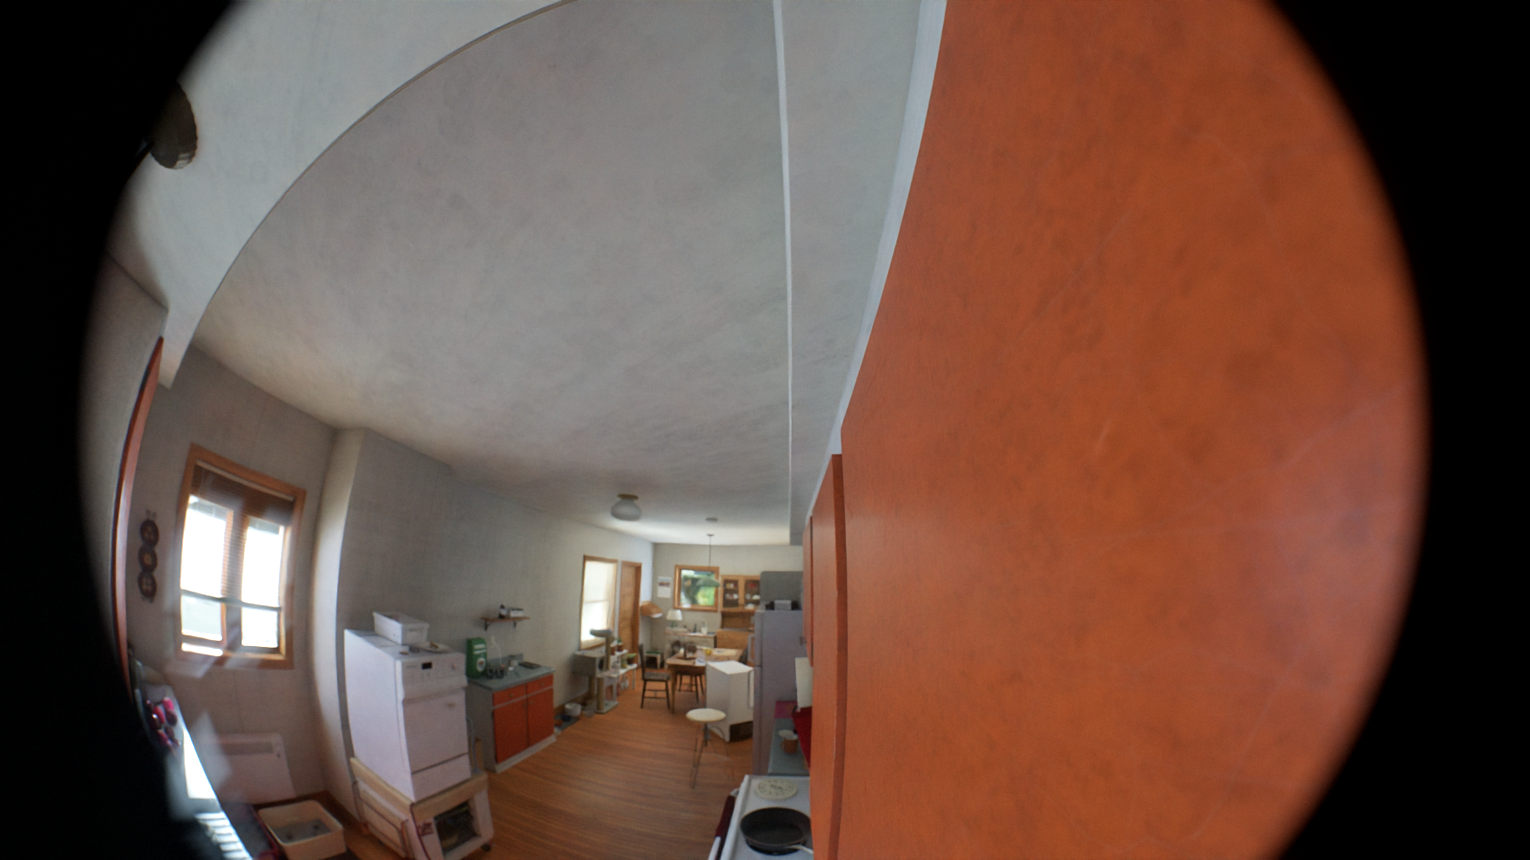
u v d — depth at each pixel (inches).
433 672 49.35
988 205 4.03
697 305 31.79
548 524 162.24
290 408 47.49
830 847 15.09
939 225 5.74
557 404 50.94
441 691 49.30
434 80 10.54
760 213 22.67
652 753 118.61
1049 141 2.49
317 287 21.89
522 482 103.16
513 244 23.56
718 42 12.19
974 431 5.21
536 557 150.29
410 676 43.66
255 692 22.41
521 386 45.47
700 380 44.61
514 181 18.51
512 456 77.02
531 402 50.21
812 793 28.82
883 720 8.97
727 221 23.32
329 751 32.41
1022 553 3.79
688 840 65.83
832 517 24.10
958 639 5.26
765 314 32.94
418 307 28.46
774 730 82.99
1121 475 2.29
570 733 123.99
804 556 66.82
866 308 15.75
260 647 29.52
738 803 47.78
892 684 8.63
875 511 11.95
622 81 13.74
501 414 54.34
